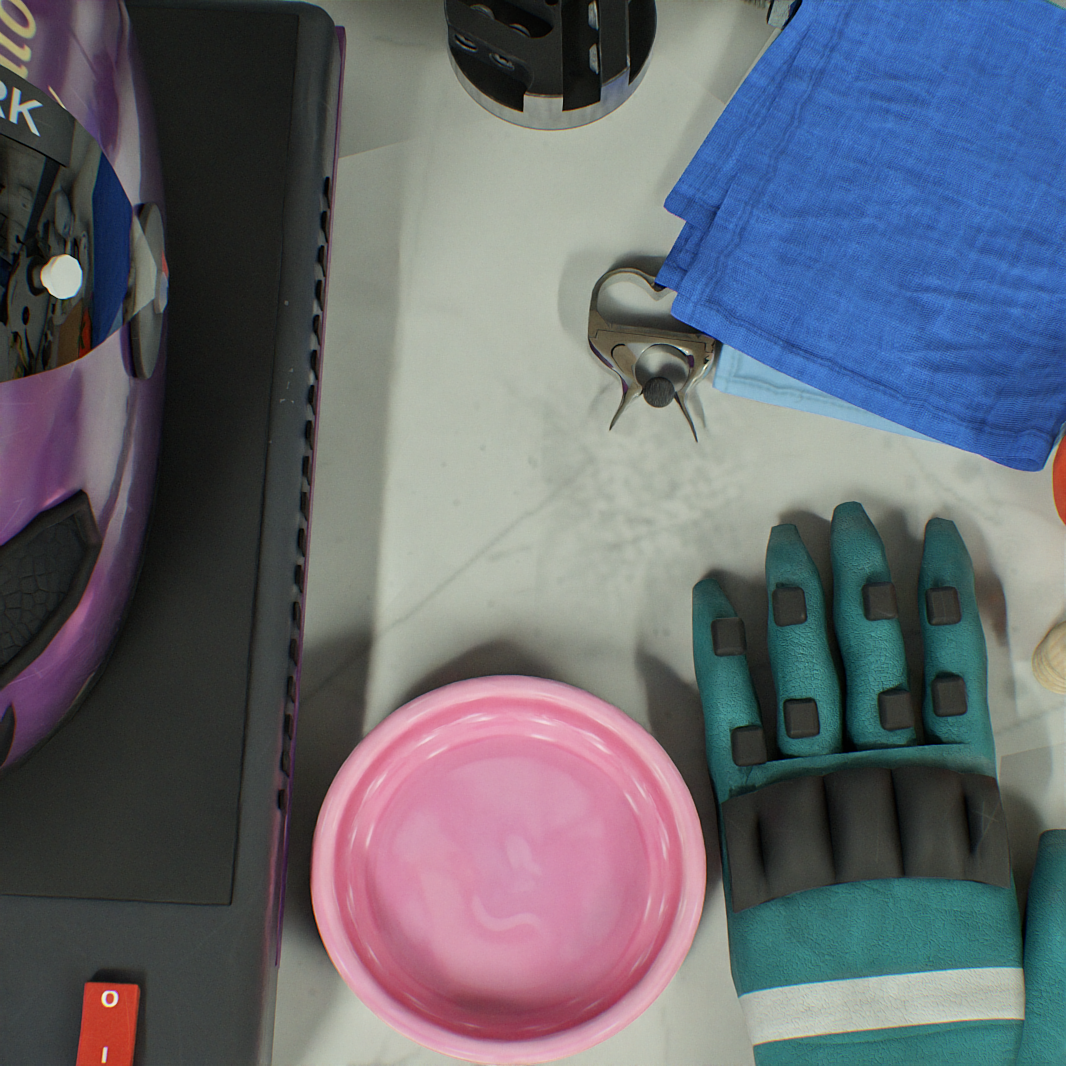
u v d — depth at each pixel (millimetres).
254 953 849
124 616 860
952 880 883
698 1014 905
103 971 844
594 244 972
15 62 676
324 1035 901
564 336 963
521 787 913
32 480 691
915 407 952
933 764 897
